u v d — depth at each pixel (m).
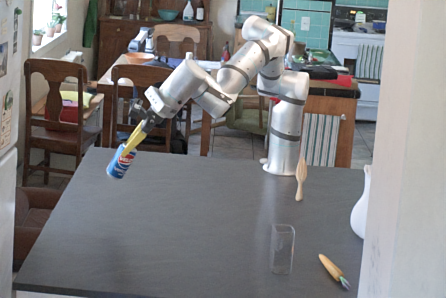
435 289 1.317
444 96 1.282
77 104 5.206
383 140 1.495
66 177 5.602
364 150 6.793
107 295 2.088
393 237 1.343
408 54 1.345
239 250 2.413
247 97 6.720
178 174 3.100
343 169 3.300
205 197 2.861
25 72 4.918
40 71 4.908
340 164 4.944
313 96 4.916
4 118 2.258
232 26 8.385
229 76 2.670
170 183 2.988
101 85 5.372
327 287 2.196
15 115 2.378
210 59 7.976
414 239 1.311
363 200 2.566
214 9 8.385
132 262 2.280
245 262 2.329
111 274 2.193
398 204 1.328
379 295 1.413
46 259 2.260
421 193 1.302
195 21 8.157
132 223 2.572
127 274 2.200
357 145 6.937
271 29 2.857
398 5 1.456
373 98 7.649
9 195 2.375
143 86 4.917
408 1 1.376
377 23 7.932
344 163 4.941
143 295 2.083
